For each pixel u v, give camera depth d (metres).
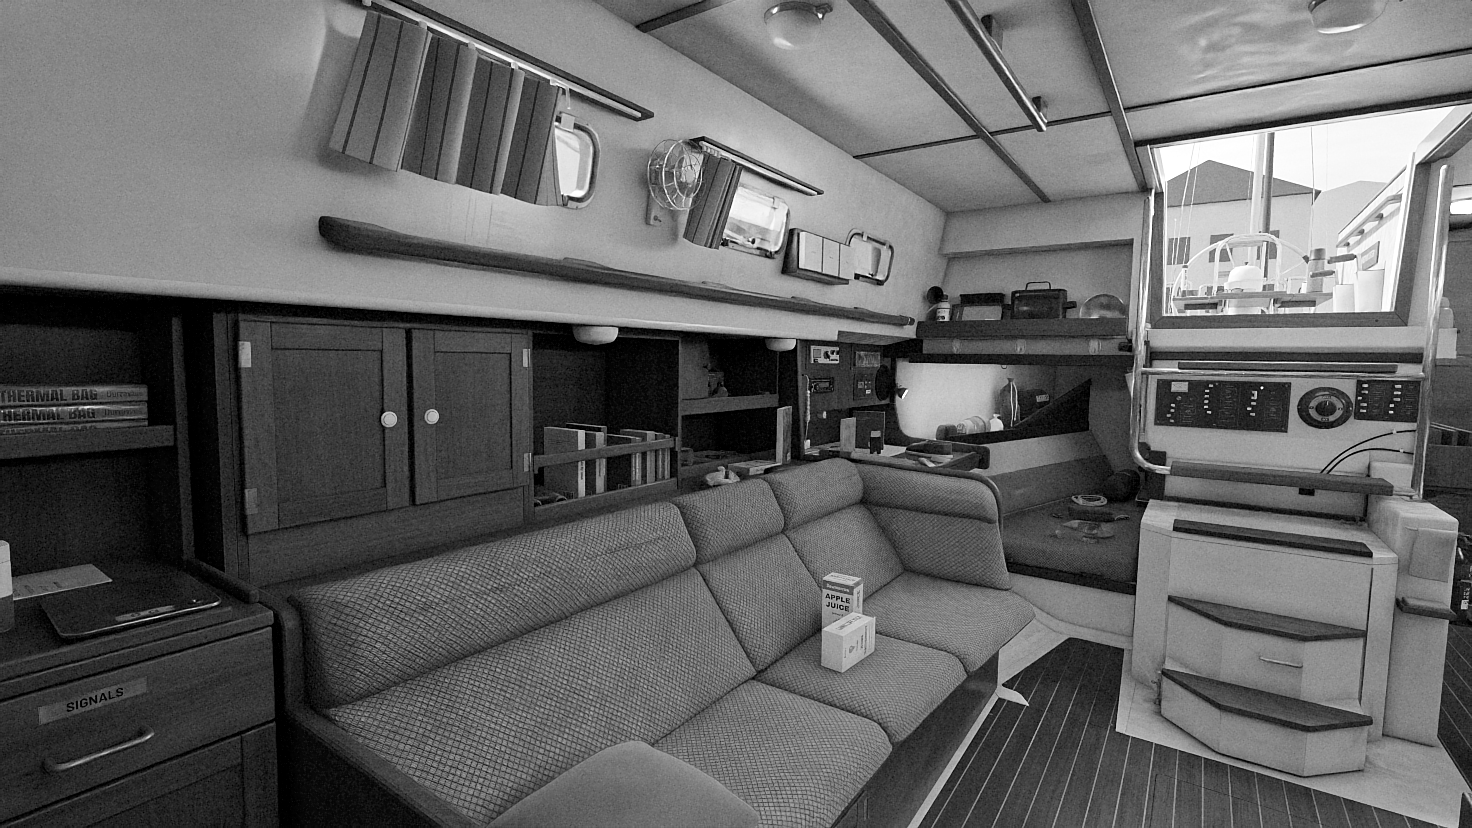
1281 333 2.635
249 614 0.984
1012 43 1.579
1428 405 2.251
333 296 1.152
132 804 0.879
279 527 1.217
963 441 3.622
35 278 0.860
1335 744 1.930
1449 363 3.374
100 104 0.869
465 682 1.153
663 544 1.610
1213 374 2.588
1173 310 5.035
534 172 1.294
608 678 1.330
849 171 2.480
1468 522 3.353
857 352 3.318
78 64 0.844
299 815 1.039
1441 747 2.094
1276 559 2.199
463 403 1.511
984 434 3.755
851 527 2.361
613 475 2.080
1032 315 3.142
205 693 0.938
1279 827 1.718
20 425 1.027
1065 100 1.915
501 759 1.104
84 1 0.835
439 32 1.166
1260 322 2.676
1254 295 3.928
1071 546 2.991
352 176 1.131
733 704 1.479
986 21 1.452
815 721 1.420
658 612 1.530
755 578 1.832
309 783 1.010
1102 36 1.539
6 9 0.787
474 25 1.232
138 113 0.900
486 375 1.555
